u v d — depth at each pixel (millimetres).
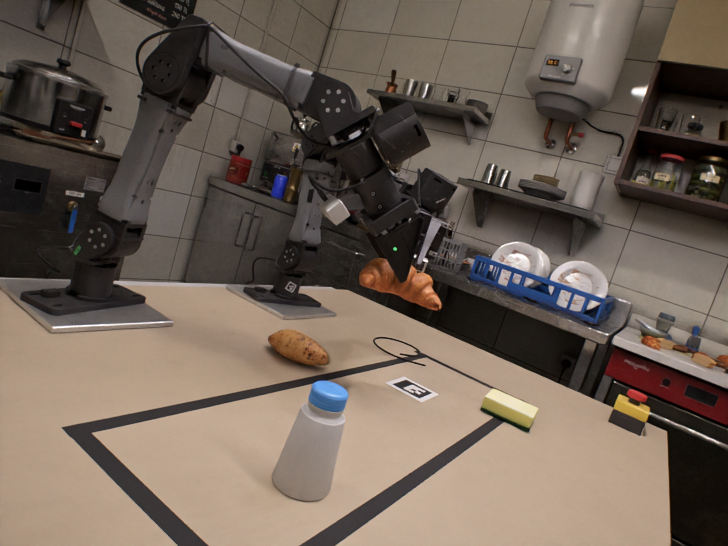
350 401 744
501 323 2451
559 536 551
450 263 2073
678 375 1502
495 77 2532
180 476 453
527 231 2407
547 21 2068
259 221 2529
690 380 1484
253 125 2894
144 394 575
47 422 465
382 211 696
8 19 1778
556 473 716
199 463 481
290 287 1151
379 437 658
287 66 675
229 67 685
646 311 2115
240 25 2596
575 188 2171
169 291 995
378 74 2916
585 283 1881
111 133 2238
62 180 1528
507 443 772
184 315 885
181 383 631
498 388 1051
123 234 730
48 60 1933
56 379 544
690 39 1793
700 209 1894
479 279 1925
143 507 399
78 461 427
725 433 1430
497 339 2456
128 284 964
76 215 1600
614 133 2207
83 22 1989
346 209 664
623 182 1917
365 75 2965
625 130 2195
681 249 2057
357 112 684
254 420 598
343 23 3076
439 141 2683
